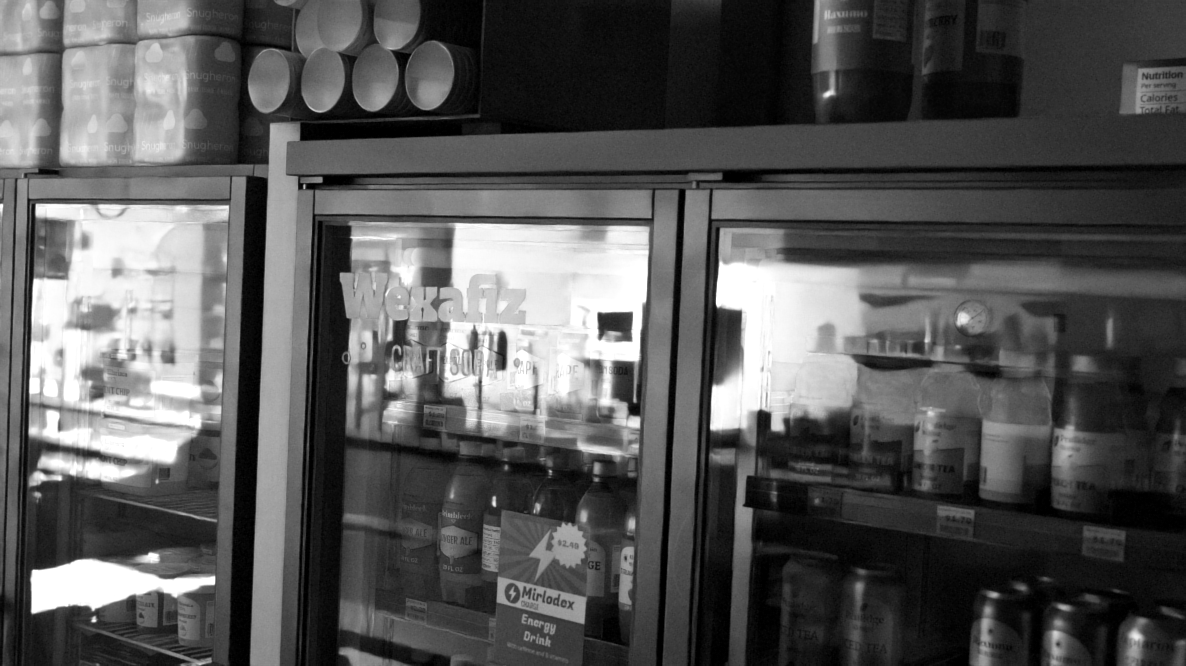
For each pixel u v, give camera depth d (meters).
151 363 2.532
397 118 2.022
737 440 1.838
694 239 1.665
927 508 1.631
